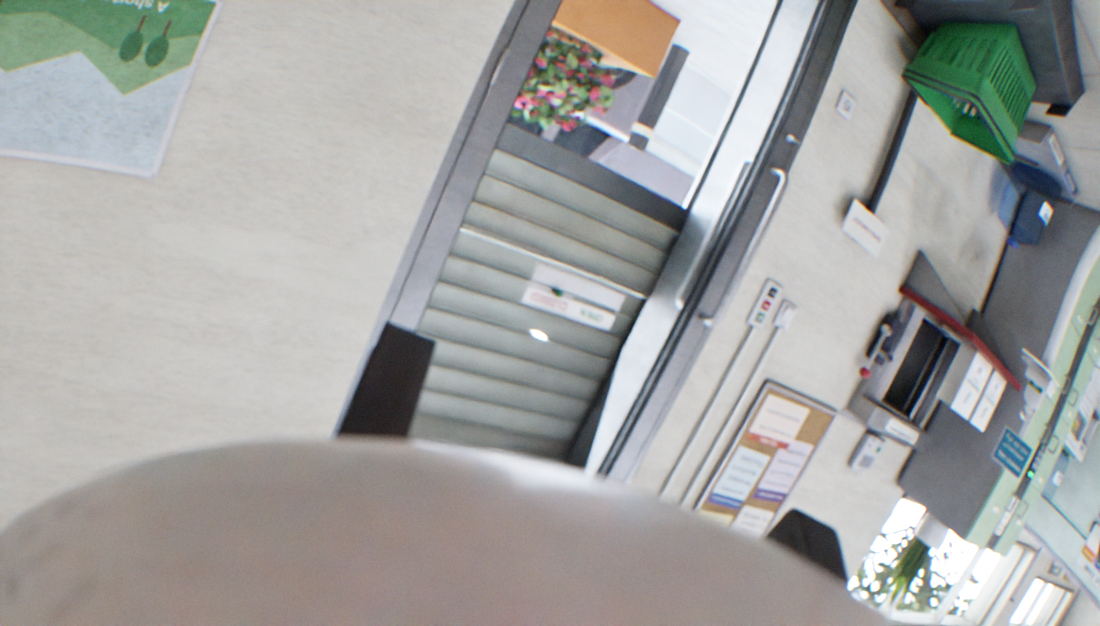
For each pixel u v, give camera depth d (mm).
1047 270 2468
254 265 1675
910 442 2990
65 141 1337
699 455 2653
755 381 2538
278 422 1948
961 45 1598
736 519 2949
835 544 64
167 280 1618
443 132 1632
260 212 1603
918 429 2962
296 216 1639
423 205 1733
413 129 1604
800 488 3032
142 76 1312
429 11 1426
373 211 1698
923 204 2312
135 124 1372
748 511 2950
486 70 1563
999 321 2770
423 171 1678
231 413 1881
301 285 1748
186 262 1610
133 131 1380
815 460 2961
